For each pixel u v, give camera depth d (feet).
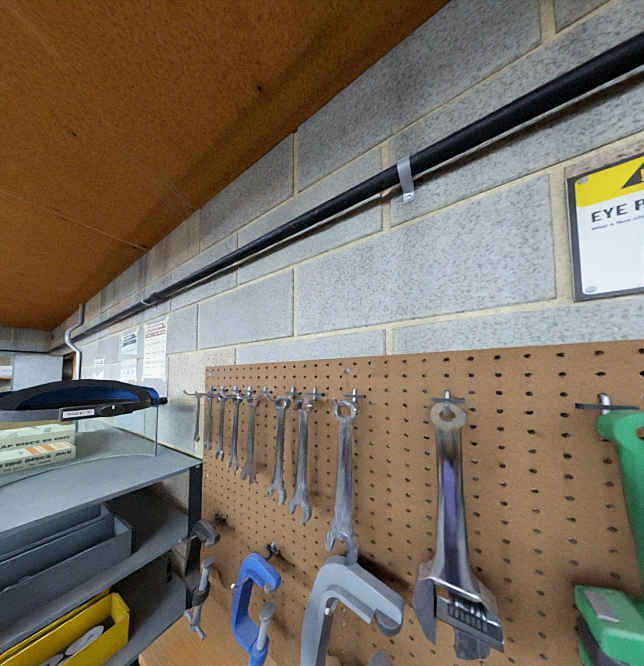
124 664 1.131
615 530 0.488
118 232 2.045
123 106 1.100
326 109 1.099
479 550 0.624
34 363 4.616
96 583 1.079
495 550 0.596
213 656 1.098
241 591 0.927
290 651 0.965
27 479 1.272
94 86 1.023
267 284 1.285
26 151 1.312
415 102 0.857
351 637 0.812
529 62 0.669
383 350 0.884
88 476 1.304
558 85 0.554
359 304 0.953
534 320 0.637
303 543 0.952
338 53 0.928
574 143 0.608
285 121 1.173
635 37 0.484
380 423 0.787
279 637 1.003
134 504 1.755
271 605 0.898
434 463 0.687
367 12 0.824
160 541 1.354
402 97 0.886
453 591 0.523
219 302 1.558
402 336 0.842
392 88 0.911
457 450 0.557
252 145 1.292
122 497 1.860
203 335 1.653
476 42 0.751
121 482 1.225
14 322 5.215
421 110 0.843
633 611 0.384
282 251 1.227
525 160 0.664
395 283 0.870
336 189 1.044
